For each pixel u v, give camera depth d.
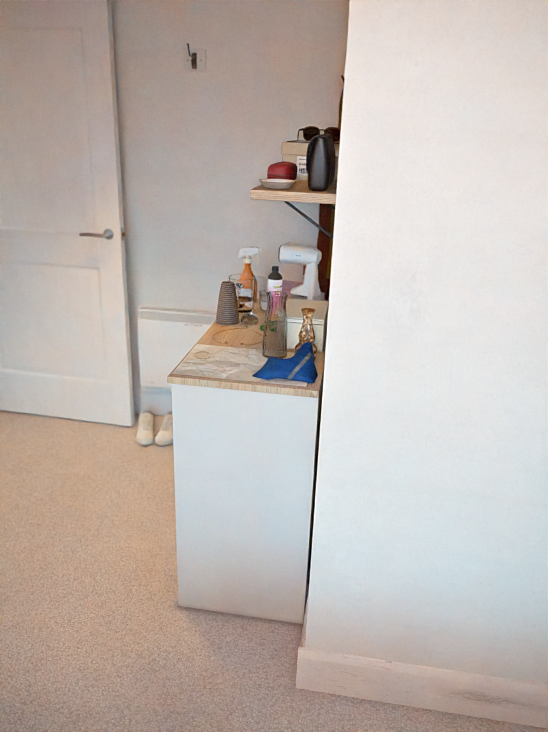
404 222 1.306
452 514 1.543
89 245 2.939
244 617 2.063
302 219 2.933
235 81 2.758
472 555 1.577
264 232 2.984
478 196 1.264
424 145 1.245
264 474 1.857
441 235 1.303
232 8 2.654
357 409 1.479
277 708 1.749
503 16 1.145
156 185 2.982
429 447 1.486
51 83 2.701
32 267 3.045
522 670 1.685
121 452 3.034
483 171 1.246
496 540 1.551
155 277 3.154
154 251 3.104
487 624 1.648
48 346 3.186
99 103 2.690
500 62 1.172
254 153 2.858
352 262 1.353
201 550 1.998
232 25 2.678
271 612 2.047
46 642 1.934
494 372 1.394
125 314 3.043
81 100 2.706
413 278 1.345
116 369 3.156
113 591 2.152
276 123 2.796
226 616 2.064
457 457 1.484
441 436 1.471
